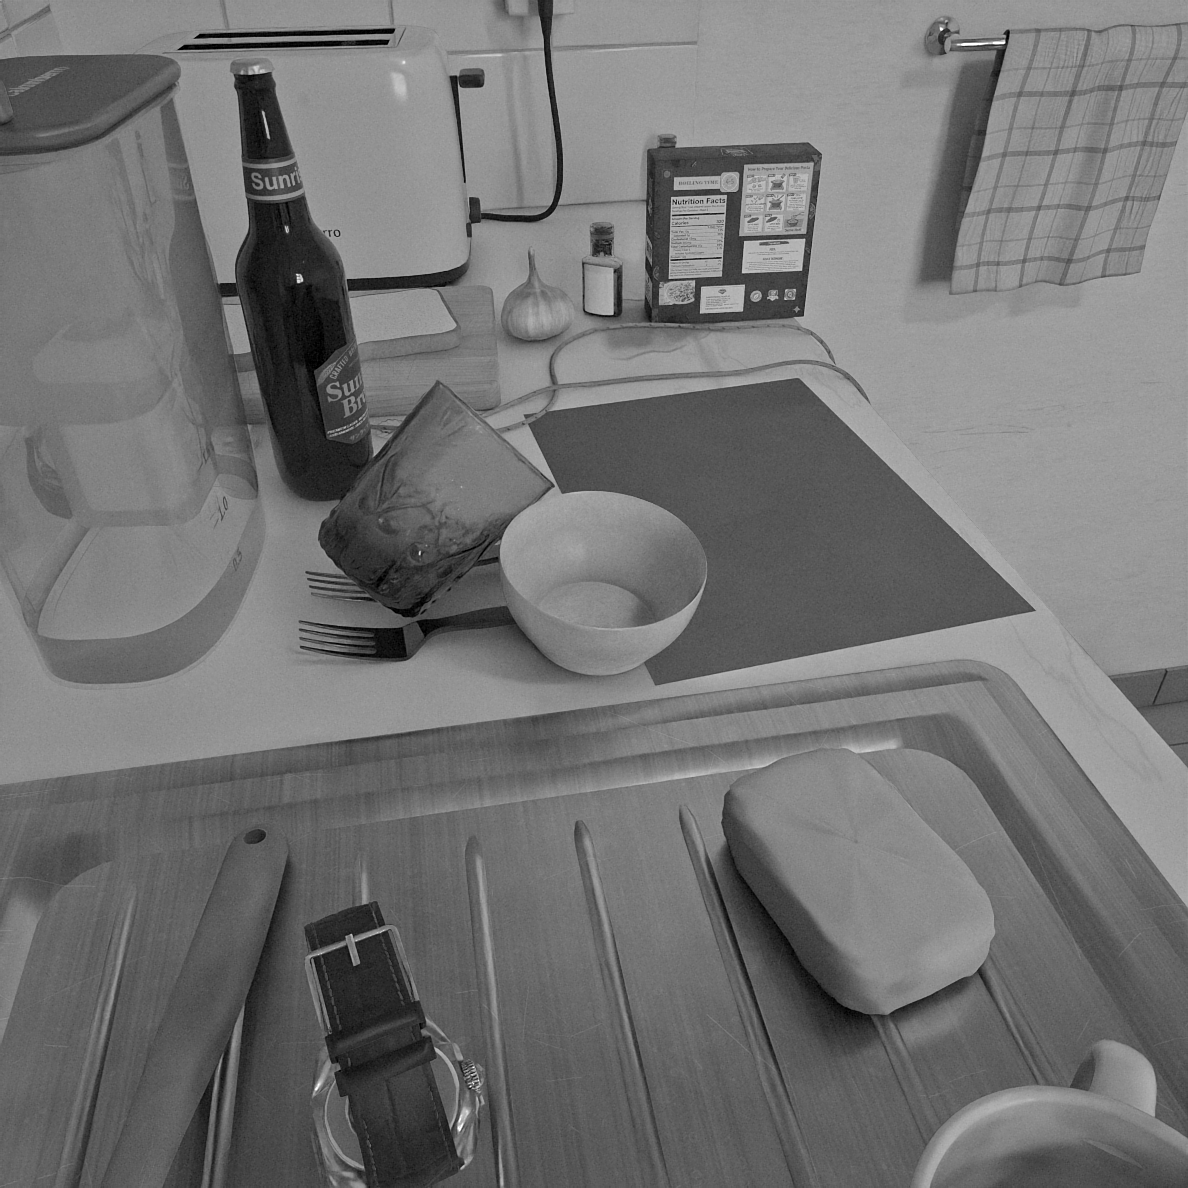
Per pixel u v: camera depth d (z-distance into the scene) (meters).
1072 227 1.171
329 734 0.474
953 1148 0.239
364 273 0.899
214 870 0.418
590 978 0.377
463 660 0.515
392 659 0.512
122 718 0.483
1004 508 1.494
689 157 0.783
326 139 0.835
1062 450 1.451
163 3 0.953
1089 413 1.422
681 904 0.403
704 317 0.855
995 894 0.405
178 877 0.415
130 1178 0.287
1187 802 0.437
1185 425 1.465
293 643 0.527
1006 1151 0.255
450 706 0.488
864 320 1.277
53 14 0.942
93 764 0.460
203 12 0.962
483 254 1.001
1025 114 1.098
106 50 0.966
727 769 0.459
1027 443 1.433
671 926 0.395
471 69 0.894
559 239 1.035
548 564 0.533
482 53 1.026
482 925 0.392
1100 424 1.437
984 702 0.484
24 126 0.375
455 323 0.778
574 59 1.042
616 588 0.544
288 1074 0.349
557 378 0.776
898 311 1.278
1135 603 1.659
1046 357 1.356
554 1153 0.328
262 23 0.976
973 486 1.460
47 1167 0.325
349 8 0.981
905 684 0.493
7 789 0.443
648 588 0.536
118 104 0.411
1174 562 1.621
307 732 0.475
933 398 1.362
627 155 1.106
